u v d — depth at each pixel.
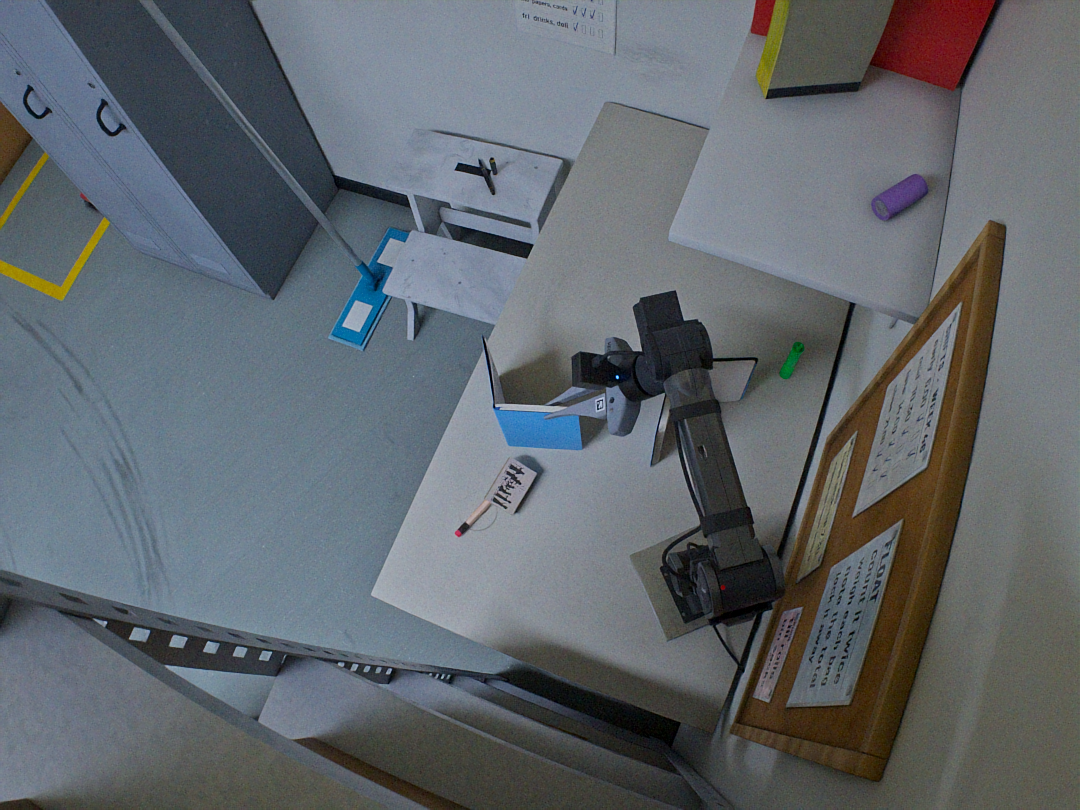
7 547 2.095
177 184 1.744
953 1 0.783
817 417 1.324
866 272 0.818
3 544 2.100
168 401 2.239
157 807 0.280
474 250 2.061
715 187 0.869
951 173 0.864
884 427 0.775
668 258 1.455
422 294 2.022
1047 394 0.411
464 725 0.647
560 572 1.257
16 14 1.227
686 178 1.520
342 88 1.953
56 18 1.199
